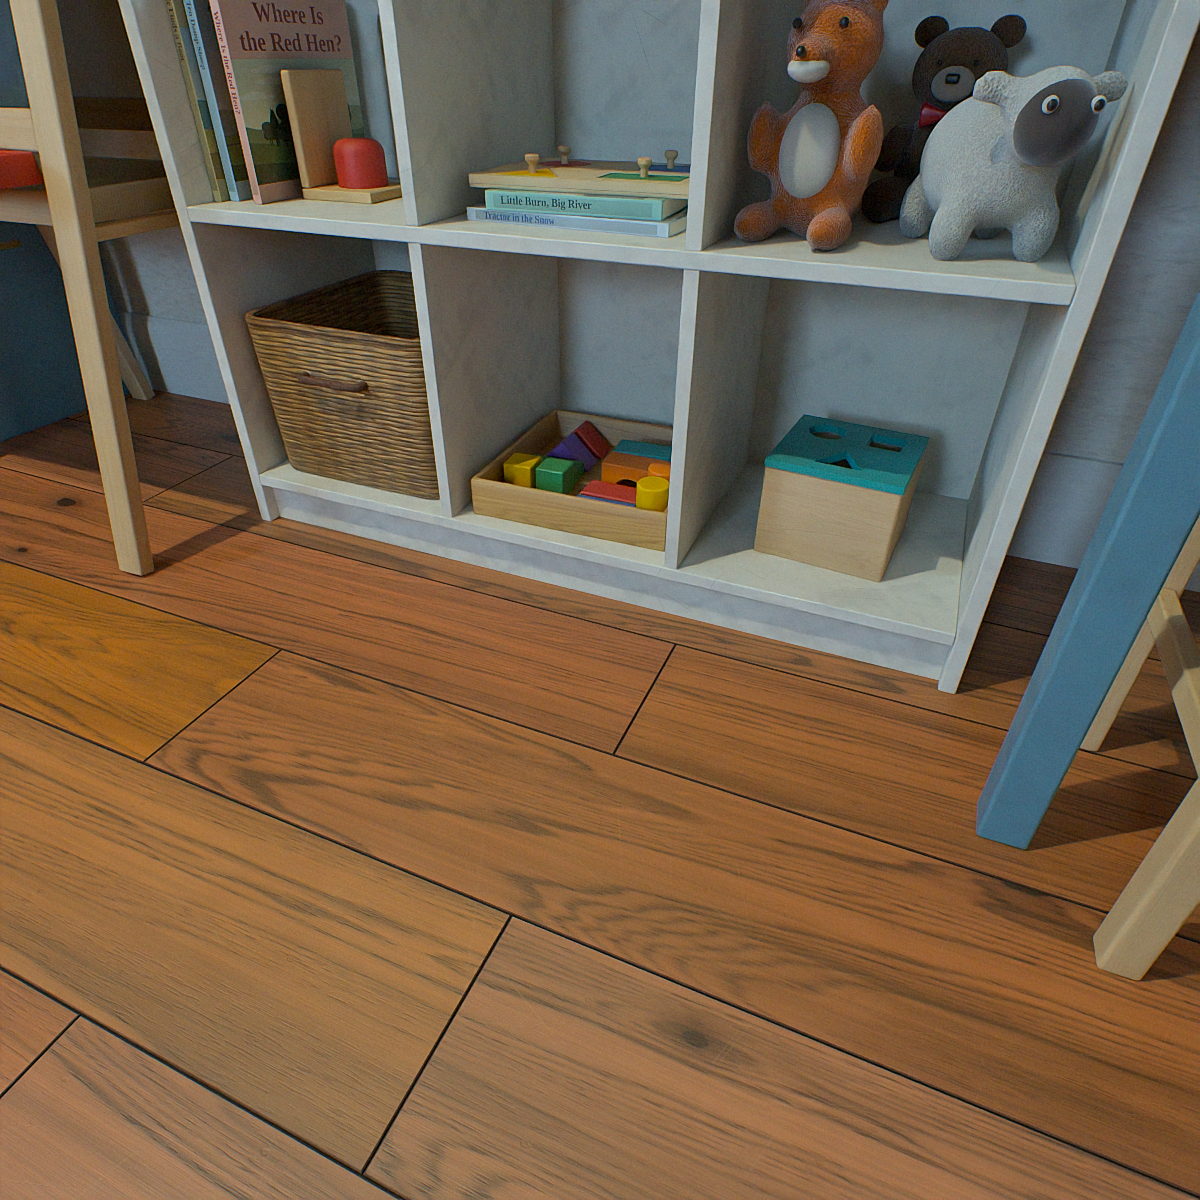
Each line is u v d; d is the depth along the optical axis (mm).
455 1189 468
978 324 926
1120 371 919
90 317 880
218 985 570
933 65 752
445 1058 529
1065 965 585
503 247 769
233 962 585
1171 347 887
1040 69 784
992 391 959
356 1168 477
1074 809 706
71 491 1217
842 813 702
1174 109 782
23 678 851
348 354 945
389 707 815
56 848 669
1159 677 858
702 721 799
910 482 849
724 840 677
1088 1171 476
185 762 750
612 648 897
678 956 590
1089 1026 548
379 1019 551
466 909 622
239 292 994
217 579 1013
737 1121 498
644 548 933
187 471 1277
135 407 1509
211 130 892
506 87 881
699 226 687
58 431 1411
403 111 739
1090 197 646
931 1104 507
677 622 939
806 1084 516
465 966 583
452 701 823
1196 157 795
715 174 684
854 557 871
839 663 876
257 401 1062
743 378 984
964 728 792
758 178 822
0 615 947
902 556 920
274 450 1112
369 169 928
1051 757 609
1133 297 877
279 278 1048
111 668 865
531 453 1113
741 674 860
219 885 639
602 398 1180
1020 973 580
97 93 1094
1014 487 696
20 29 775
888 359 987
